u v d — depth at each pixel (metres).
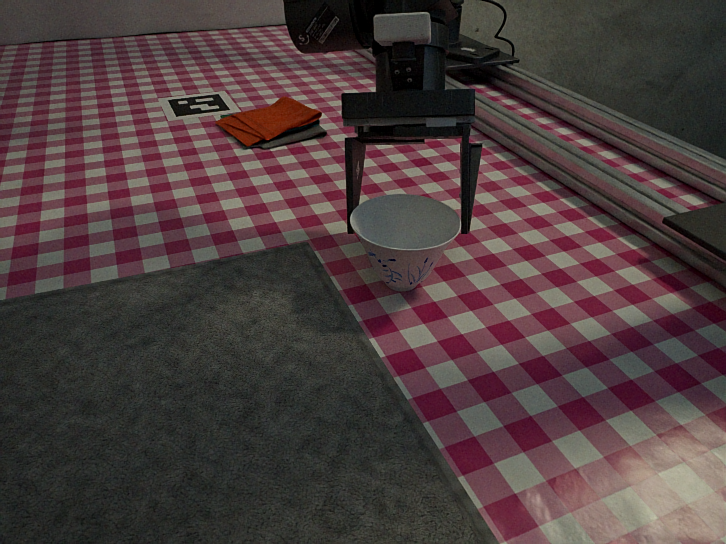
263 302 0.425
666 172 0.632
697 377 0.376
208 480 0.301
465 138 0.414
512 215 0.550
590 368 0.381
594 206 0.569
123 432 0.325
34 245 0.491
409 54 0.377
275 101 0.810
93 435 0.323
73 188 0.579
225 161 0.640
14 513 0.283
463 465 0.316
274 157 0.651
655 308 0.435
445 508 0.290
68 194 0.568
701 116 1.993
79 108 0.771
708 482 0.310
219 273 0.455
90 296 0.427
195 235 0.509
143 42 1.070
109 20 1.083
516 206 0.566
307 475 0.304
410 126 0.441
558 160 0.605
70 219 0.528
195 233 0.512
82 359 0.373
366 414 0.339
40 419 0.332
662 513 0.294
